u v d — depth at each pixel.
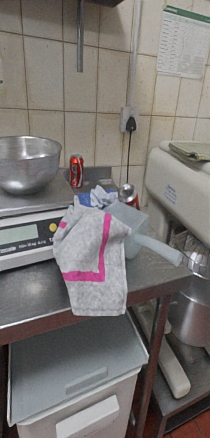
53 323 0.455
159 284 0.541
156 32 0.957
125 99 1.011
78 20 0.832
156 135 1.138
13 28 0.771
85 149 1.023
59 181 0.727
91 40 0.875
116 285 0.503
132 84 0.971
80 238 0.487
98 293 0.482
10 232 0.537
